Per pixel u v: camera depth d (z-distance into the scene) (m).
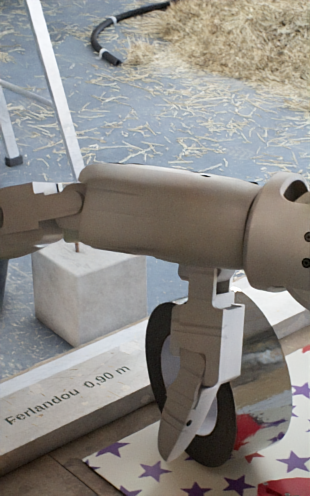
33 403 0.858
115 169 0.493
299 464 0.814
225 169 3.516
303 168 3.519
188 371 0.503
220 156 3.614
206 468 0.810
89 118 3.946
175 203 0.477
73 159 3.210
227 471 0.807
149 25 5.030
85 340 2.547
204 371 0.501
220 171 3.501
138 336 0.947
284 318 0.972
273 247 0.464
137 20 5.110
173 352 0.509
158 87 4.241
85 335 2.541
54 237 0.517
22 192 0.506
